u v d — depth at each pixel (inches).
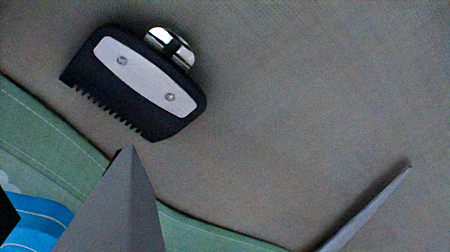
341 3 4.70
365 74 5.43
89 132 6.29
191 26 4.96
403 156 6.60
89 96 5.54
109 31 4.52
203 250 8.58
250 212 7.68
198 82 5.58
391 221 7.99
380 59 5.25
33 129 6.12
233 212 7.69
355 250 8.76
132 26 4.97
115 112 5.99
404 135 6.25
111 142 6.44
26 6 4.73
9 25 4.92
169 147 6.49
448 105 5.79
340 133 6.22
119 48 4.69
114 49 4.70
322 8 4.75
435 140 6.33
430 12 4.75
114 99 5.31
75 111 5.98
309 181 7.03
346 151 6.50
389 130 6.17
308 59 5.28
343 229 7.48
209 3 4.74
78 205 7.56
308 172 6.86
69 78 5.24
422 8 4.71
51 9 4.78
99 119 6.09
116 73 4.96
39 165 6.75
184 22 4.93
